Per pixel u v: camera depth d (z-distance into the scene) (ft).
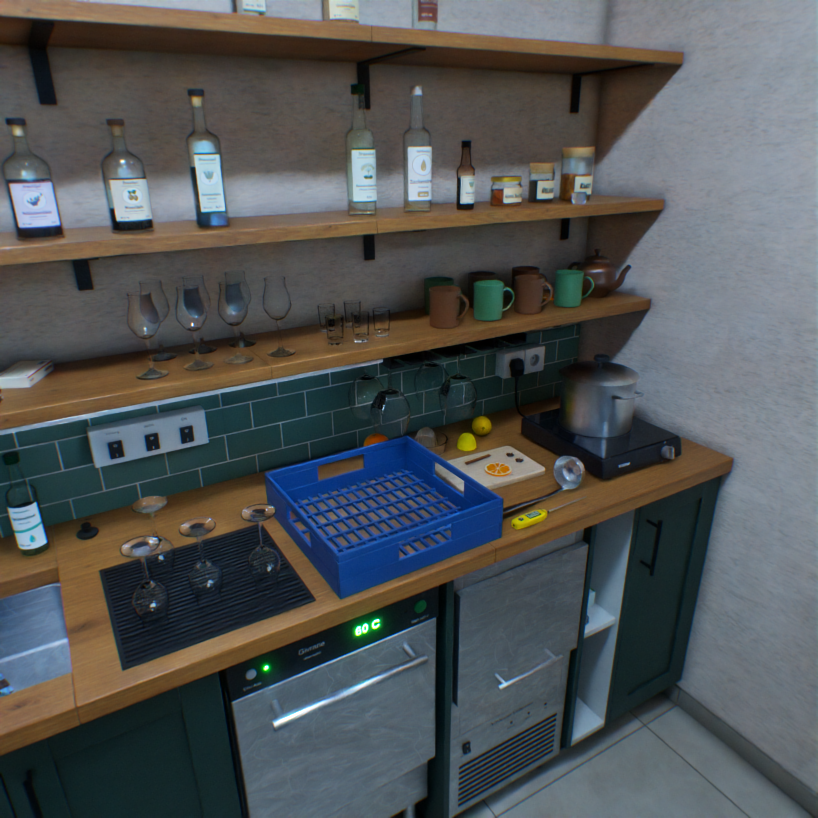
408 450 5.507
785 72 4.712
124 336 4.722
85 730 3.423
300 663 4.078
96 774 3.576
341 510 5.003
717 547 6.078
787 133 4.787
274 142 4.811
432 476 5.242
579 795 5.968
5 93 3.917
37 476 4.704
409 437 5.469
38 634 4.471
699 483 5.718
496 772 5.667
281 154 4.865
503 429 6.399
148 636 3.706
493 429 6.403
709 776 6.122
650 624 6.146
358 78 4.950
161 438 4.944
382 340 4.945
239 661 3.687
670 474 5.459
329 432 5.852
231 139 4.653
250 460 5.540
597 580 5.931
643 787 6.031
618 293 6.396
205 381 4.196
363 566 4.012
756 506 5.637
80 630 3.781
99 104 4.179
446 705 4.920
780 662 5.743
